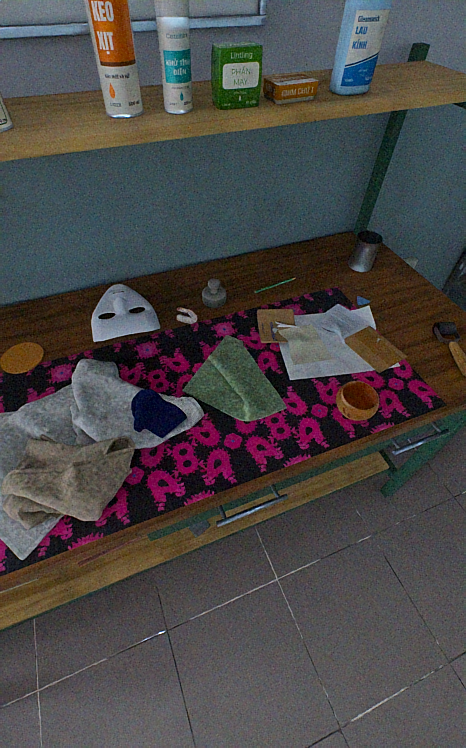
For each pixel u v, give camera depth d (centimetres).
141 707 112.8
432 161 122.6
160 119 61.0
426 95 71.8
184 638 123.9
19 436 74.1
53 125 58.6
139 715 111.7
